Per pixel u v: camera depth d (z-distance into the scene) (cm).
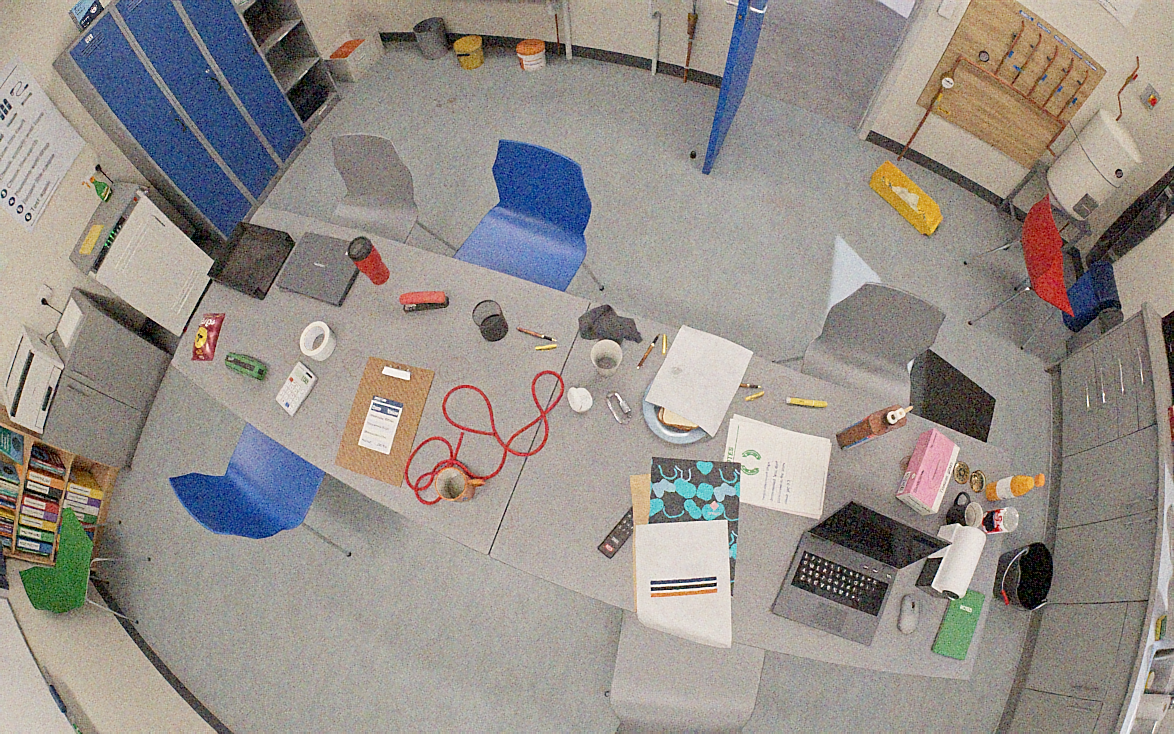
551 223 175.0
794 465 117.7
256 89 200.1
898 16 345.0
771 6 326.3
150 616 151.5
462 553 177.2
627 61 279.3
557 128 258.9
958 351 208.4
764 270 223.4
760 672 119.8
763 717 151.3
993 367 205.1
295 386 123.9
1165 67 78.8
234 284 139.2
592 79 276.9
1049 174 185.2
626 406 122.2
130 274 152.1
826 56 298.3
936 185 250.9
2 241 80.5
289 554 173.2
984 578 103.2
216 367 127.8
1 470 86.4
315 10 243.2
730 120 247.7
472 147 254.4
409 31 295.4
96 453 151.4
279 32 202.3
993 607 160.0
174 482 107.6
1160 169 128.6
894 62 202.2
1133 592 89.4
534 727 151.3
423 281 137.8
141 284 161.3
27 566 92.9
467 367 127.8
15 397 91.2
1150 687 64.7
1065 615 126.1
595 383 126.2
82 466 162.6
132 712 90.0
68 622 97.1
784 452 118.9
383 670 157.3
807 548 108.5
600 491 116.1
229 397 124.0
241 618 159.5
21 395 95.0
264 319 134.1
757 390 125.4
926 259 228.7
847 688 153.5
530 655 162.8
